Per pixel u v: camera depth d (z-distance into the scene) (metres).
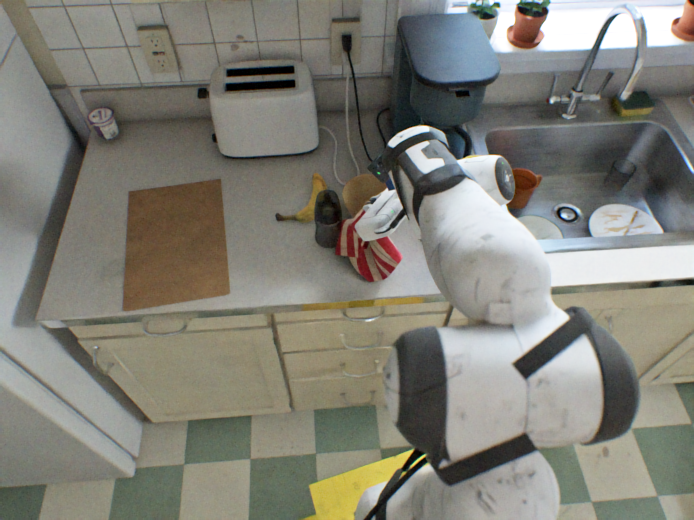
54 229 1.320
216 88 1.254
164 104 1.435
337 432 1.878
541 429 0.424
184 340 1.323
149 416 1.740
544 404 0.418
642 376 1.802
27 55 1.244
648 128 1.494
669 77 1.495
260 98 1.236
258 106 1.247
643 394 1.966
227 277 1.169
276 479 1.786
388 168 0.776
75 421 1.366
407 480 0.593
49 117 1.329
